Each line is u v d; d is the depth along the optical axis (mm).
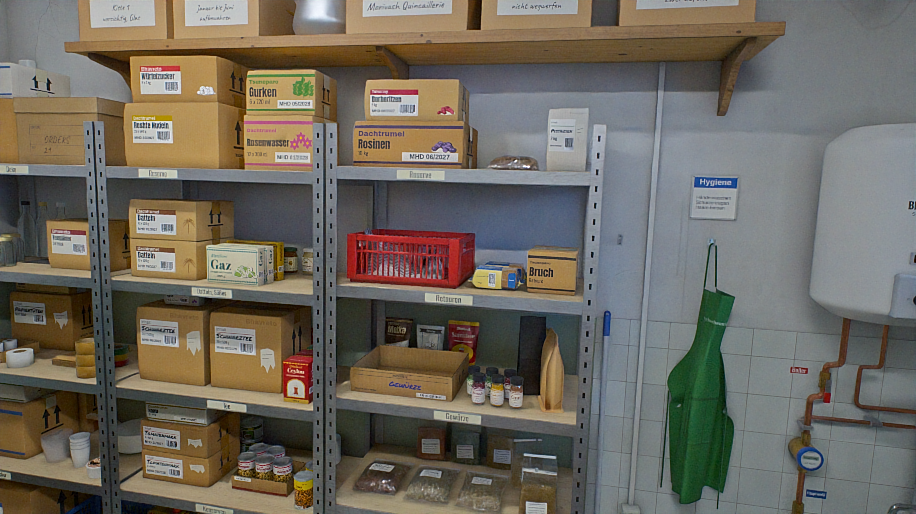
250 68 2380
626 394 2196
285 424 2540
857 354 2007
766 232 2029
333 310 1873
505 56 2029
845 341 1860
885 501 2042
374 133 1872
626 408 2202
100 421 2130
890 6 1871
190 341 2118
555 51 1935
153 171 1960
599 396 2220
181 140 2013
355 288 1850
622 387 2196
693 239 2084
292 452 2490
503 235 2233
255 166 2004
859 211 1650
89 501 2576
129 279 2053
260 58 2186
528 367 1970
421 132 1838
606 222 2143
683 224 2086
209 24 2040
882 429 2017
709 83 2013
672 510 2210
